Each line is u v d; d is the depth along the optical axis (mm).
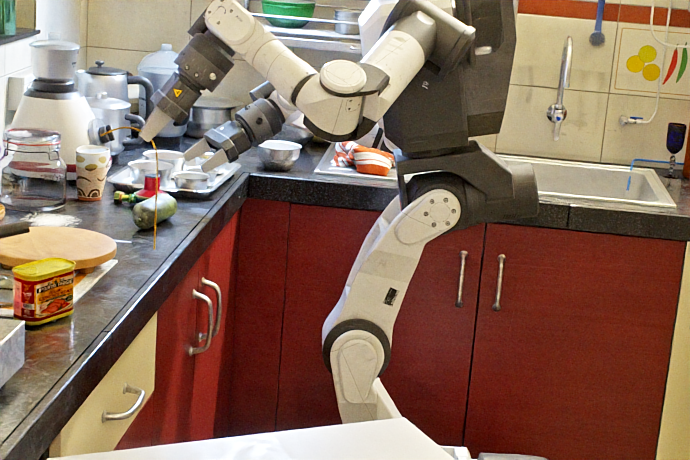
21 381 1827
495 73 2576
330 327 2755
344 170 3355
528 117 3737
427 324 3311
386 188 3217
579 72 3693
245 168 3300
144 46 3789
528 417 3346
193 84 2333
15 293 2040
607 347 3283
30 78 3218
